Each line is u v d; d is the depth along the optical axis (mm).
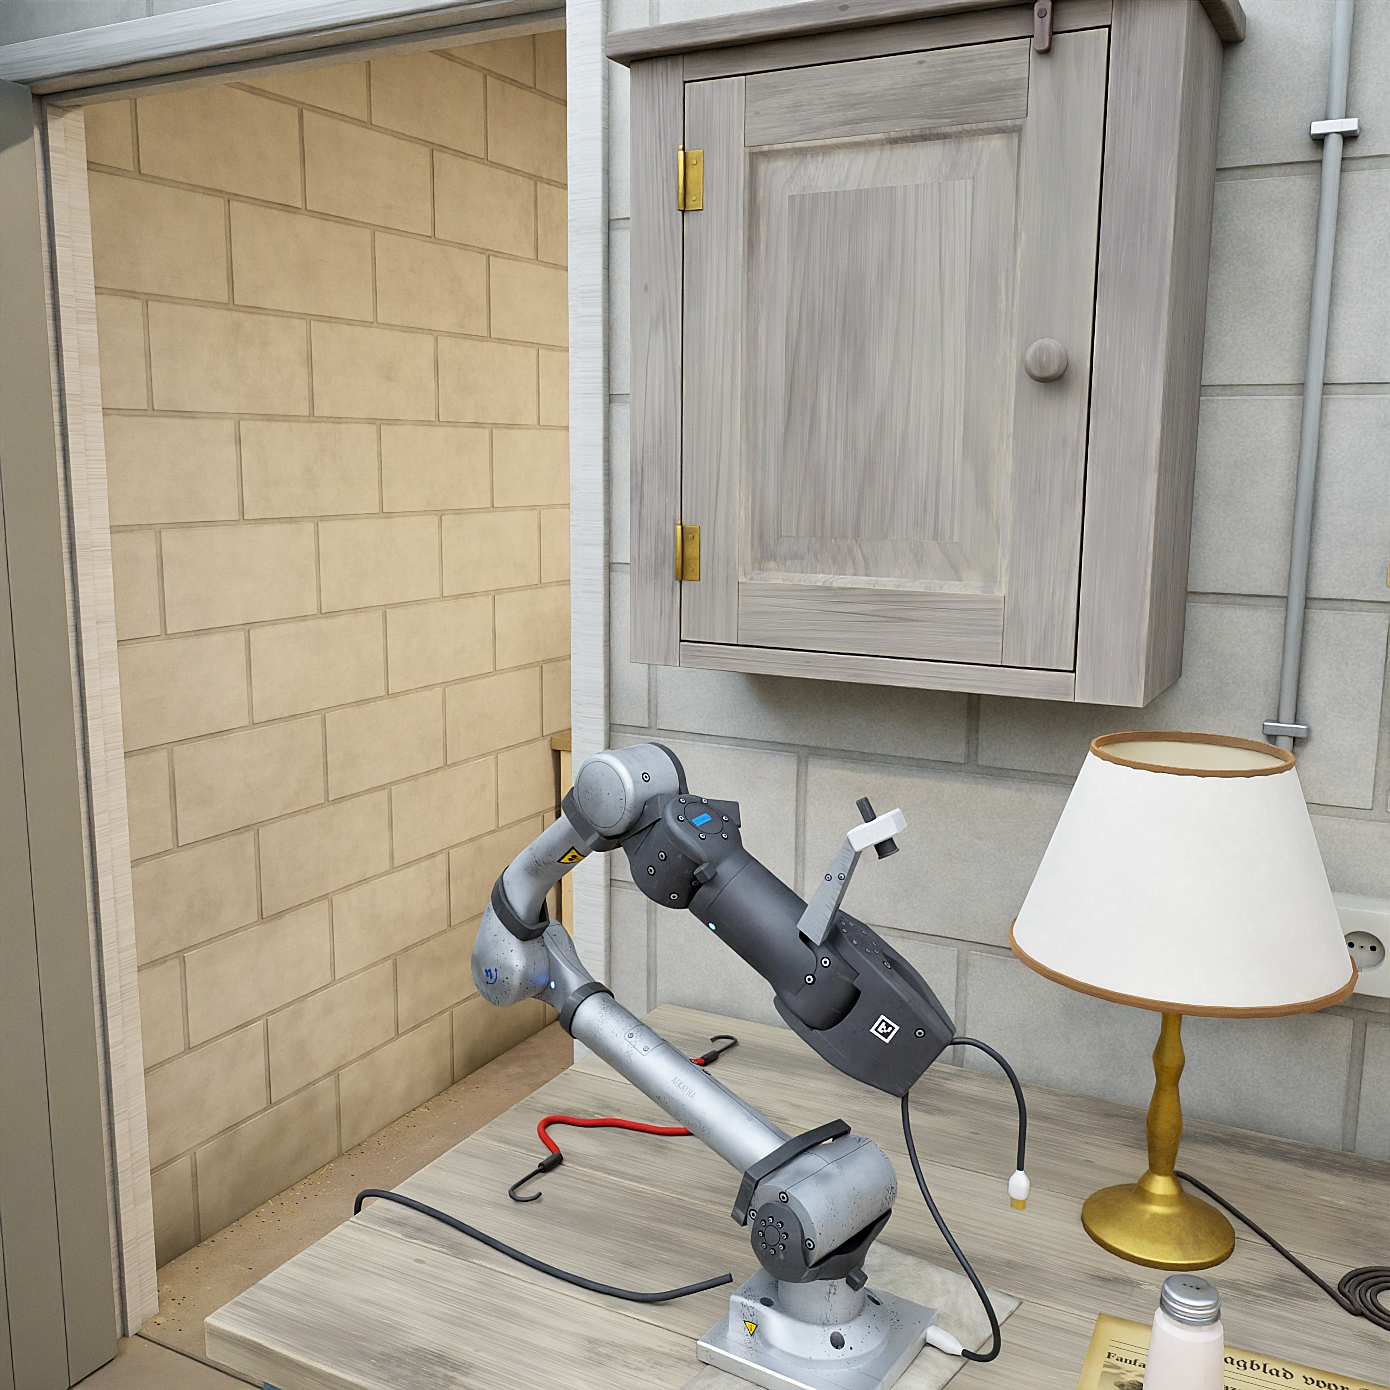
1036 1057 1528
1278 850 1085
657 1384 1026
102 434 2246
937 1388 1022
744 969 1687
